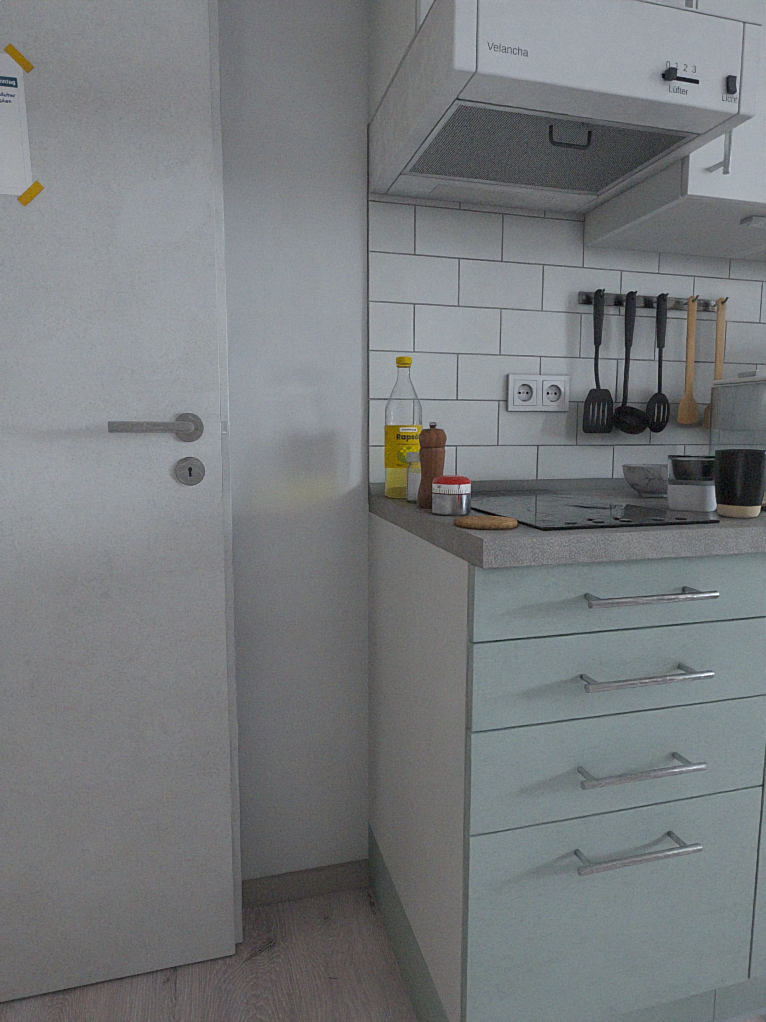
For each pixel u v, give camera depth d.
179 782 1.203
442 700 0.962
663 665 0.929
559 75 0.891
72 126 1.035
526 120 1.002
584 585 0.879
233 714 1.242
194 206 1.096
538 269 1.417
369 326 1.334
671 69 0.919
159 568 1.150
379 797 1.362
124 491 1.119
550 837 0.912
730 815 0.995
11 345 1.048
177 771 1.200
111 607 1.136
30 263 1.042
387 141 1.161
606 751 0.920
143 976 1.230
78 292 1.065
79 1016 1.146
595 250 1.447
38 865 1.154
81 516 1.106
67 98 1.029
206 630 1.184
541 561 0.823
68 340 1.069
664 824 0.963
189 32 1.064
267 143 1.249
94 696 1.146
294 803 1.421
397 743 1.212
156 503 1.135
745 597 0.953
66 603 1.116
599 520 0.916
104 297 1.076
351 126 1.287
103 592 1.129
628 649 0.910
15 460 1.069
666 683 0.881
